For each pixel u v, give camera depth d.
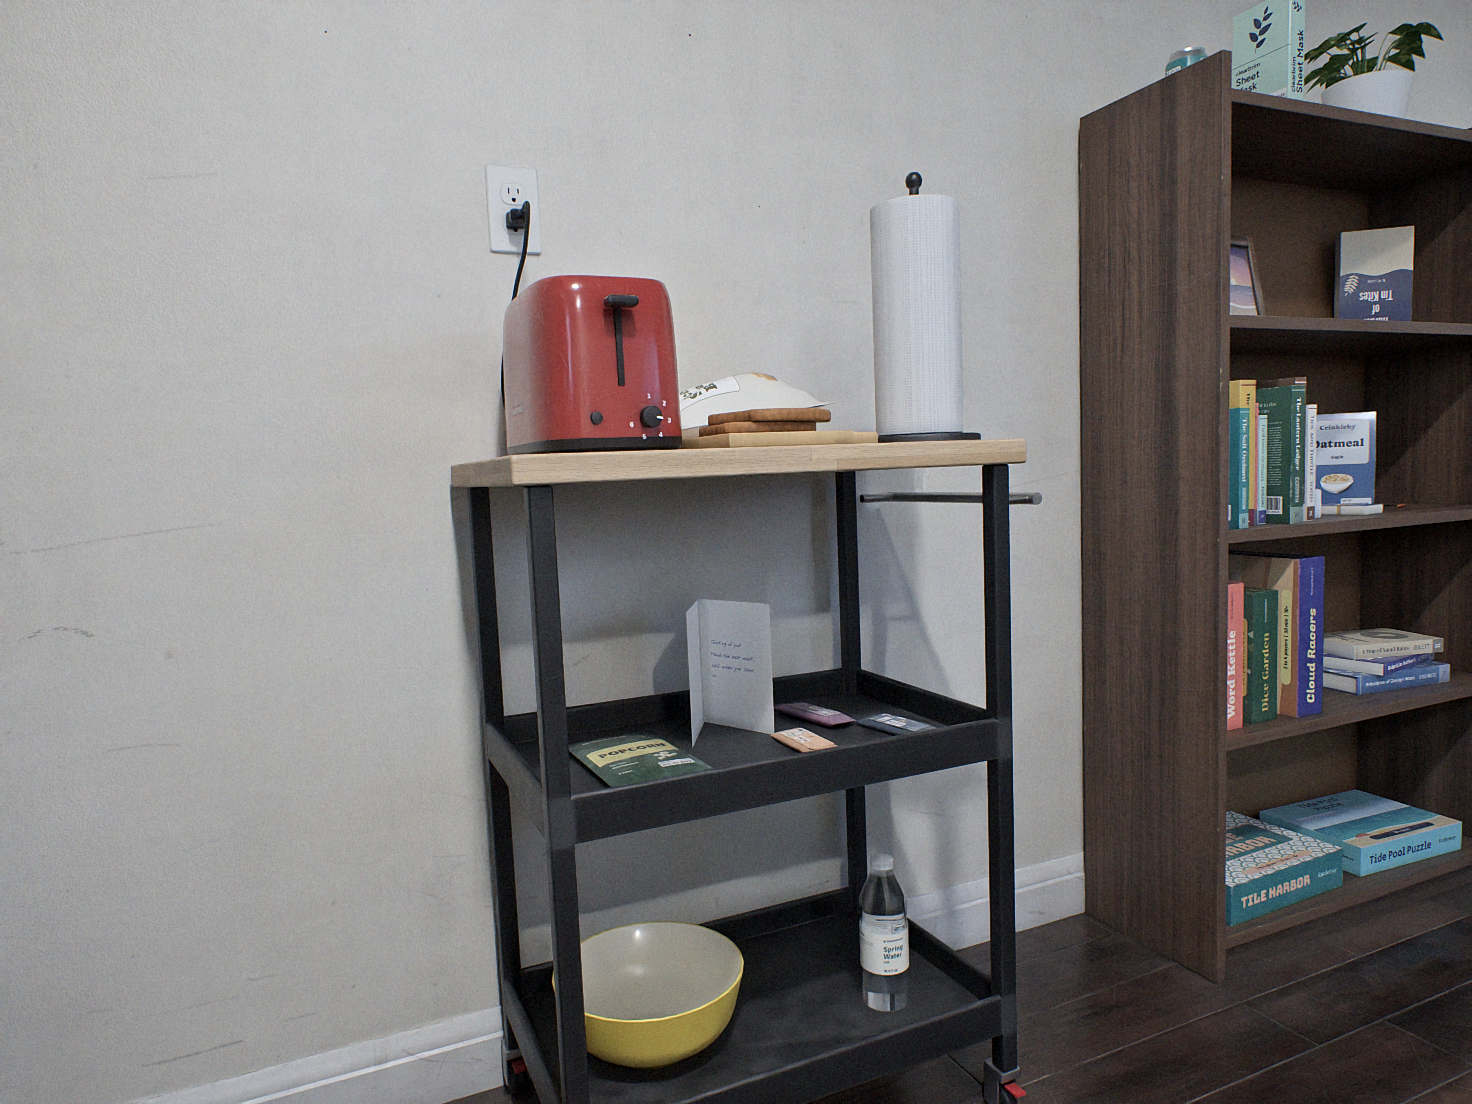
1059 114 1.648
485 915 1.335
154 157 1.112
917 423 1.146
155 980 1.172
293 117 1.168
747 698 1.300
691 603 1.430
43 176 1.070
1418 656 1.800
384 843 1.272
